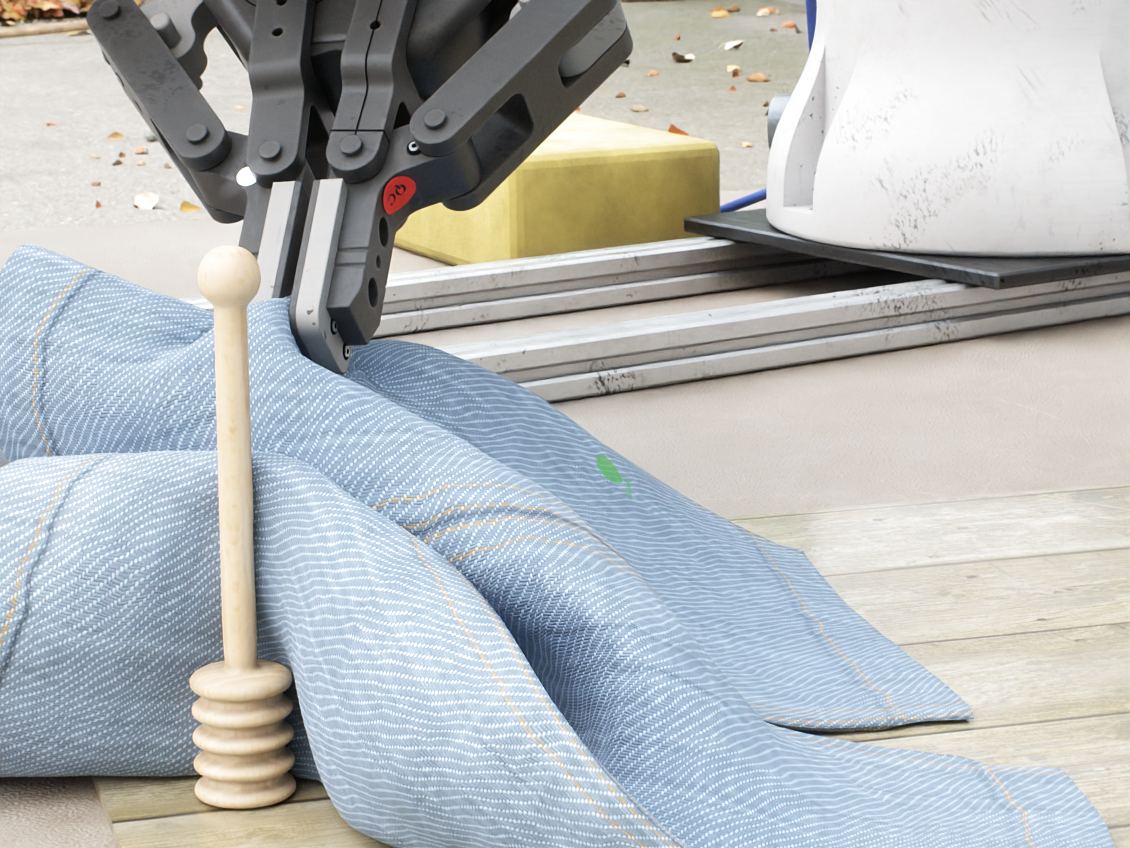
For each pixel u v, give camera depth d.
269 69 0.642
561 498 0.664
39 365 0.602
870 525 0.795
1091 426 0.926
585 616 0.564
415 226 1.287
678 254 1.169
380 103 0.635
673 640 0.567
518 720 0.503
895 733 0.619
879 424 0.934
